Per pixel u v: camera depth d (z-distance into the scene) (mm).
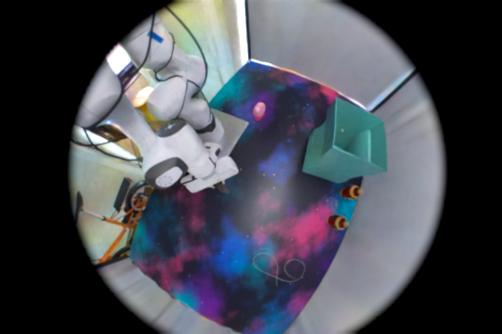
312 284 482
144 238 534
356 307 248
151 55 177
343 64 553
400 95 433
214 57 739
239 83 755
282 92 732
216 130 583
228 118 672
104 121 130
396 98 465
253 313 447
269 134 661
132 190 915
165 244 531
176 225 557
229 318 437
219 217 568
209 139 592
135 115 215
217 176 441
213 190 597
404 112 393
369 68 470
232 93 734
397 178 372
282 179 606
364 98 664
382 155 336
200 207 579
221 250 532
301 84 753
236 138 642
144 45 150
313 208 572
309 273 498
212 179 442
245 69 793
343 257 472
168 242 535
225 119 671
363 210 513
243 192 594
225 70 867
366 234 420
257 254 525
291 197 586
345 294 327
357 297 271
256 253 529
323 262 508
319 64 631
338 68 594
